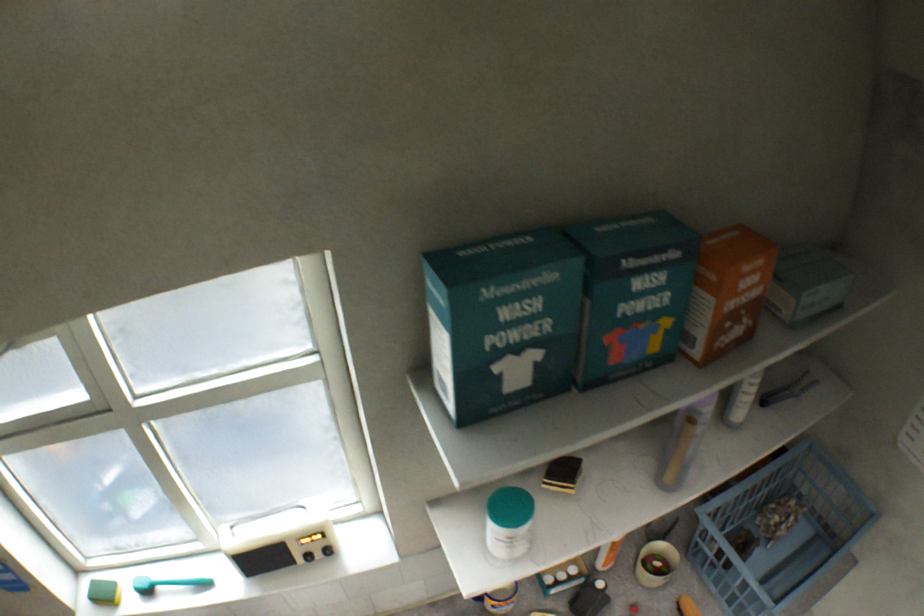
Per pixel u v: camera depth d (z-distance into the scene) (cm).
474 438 72.1
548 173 73.1
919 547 89.3
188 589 104.1
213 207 59.9
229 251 63.8
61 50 41.6
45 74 42.2
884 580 102.0
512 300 64.4
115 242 57.1
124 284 60.5
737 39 69.1
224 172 58.1
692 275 71.4
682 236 67.8
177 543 112.4
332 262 69.8
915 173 81.9
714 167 82.7
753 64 72.8
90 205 53.3
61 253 54.7
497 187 71.8
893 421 102.5
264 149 58.4
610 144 73.6
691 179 82.5
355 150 62.4
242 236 63.4
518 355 69.9
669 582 128.1
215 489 106.9
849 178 100.0
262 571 105.7
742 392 105.9
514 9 57.8
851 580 117.1
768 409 115.6
